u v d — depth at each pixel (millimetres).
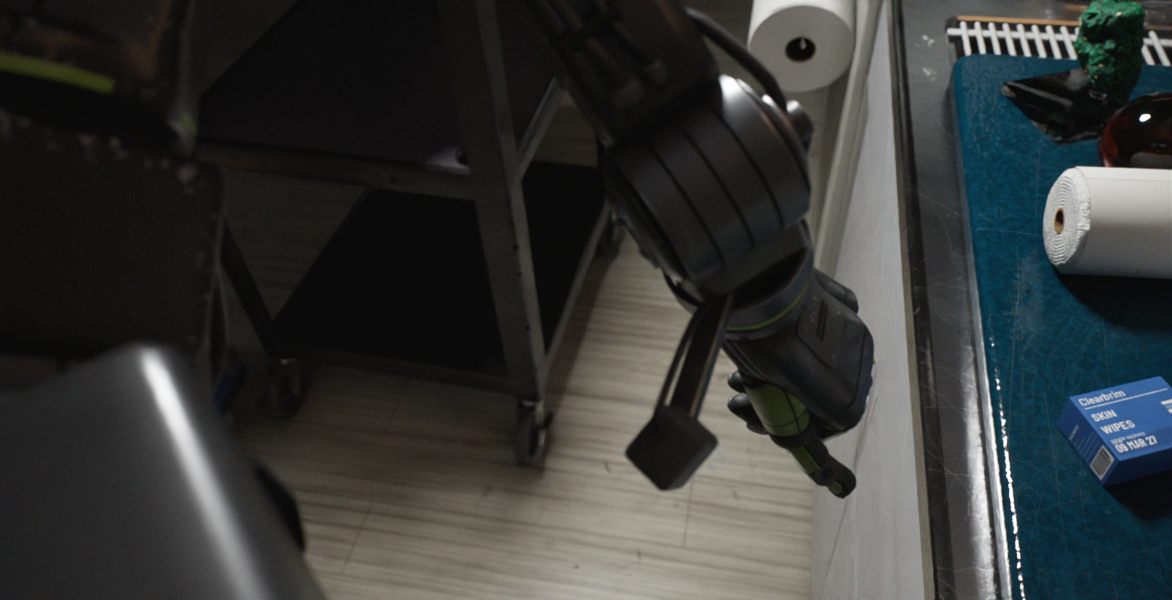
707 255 321
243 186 2392
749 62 331
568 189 1999
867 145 1275
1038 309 665
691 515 1608
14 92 235
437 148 1324
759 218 319
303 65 1518
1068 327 651
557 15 301
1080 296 672
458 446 1744
